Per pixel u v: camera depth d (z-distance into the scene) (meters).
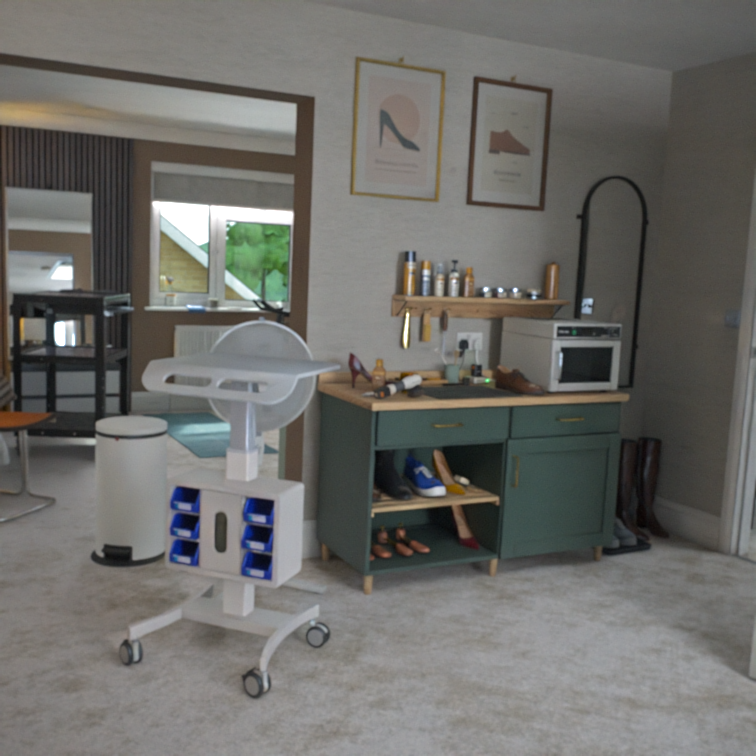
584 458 3.858
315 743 2.393
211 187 7.490
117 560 3.724
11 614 3.153
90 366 6.755
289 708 2.575
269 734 2.428
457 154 3.988
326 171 3.712
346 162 3.747
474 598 3.509
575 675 2.871
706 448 4.336
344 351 3.866
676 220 4.485
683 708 2.682
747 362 4.093
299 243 3.835
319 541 3.920
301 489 2.826
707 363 4.320
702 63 4.290
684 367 4.455
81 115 6.755
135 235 7.209
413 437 3.437
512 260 4.204
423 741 2.428
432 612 3.346
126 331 6.108
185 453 5.896
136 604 3.295
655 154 4.516
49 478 5.081
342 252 3.797
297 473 3.908
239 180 7.592
